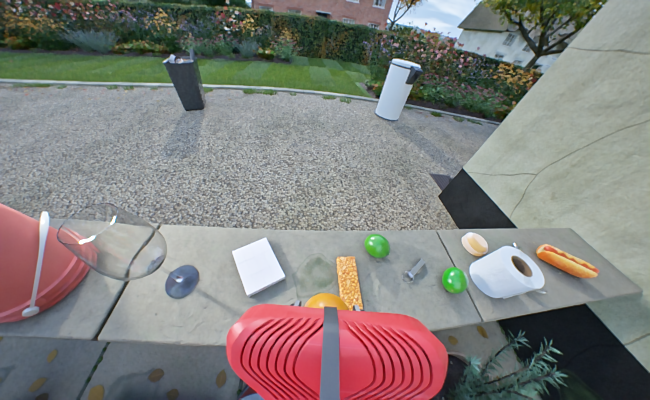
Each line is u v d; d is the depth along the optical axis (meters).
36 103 1.709
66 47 3.679
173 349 0.616
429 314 0.338
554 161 0.636
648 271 0.414
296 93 2.603
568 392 0.537
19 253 0.217
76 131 1.392
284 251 0.406
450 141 2.115
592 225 0.528
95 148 1.253
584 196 0.550
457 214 1.123
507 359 0.696
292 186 1.201
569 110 0.589
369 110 2.447
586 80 0.541
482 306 0.355
